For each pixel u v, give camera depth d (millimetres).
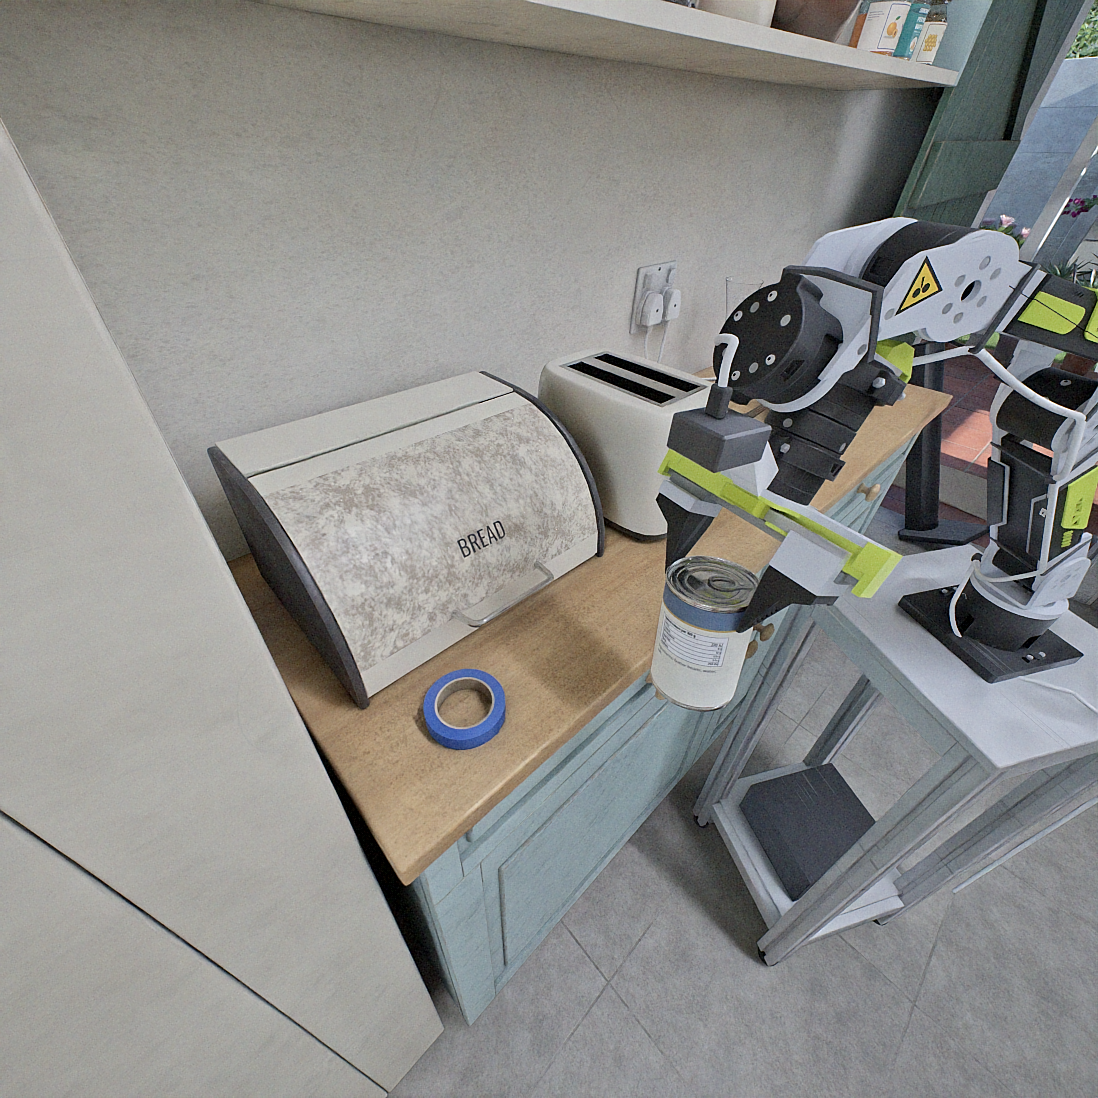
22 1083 299
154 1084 389
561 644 574
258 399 604
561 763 611
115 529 195
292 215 542
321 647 521
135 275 482
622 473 679
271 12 464
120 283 478
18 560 180
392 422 586
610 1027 998
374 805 433
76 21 397
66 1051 311
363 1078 734
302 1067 565
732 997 1038
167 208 476
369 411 607
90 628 206
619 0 443
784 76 844
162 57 433
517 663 551
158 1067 382
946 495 2517
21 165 142
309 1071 584
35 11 384
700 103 860
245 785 305
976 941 1129
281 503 474
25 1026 281
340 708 503
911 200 1206
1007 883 1217
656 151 843
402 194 606
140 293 490
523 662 553
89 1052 324
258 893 364
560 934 1106
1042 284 308
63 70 403
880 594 754
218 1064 439
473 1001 852
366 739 479
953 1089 958
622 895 1165
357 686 482
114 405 177
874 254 313
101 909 277
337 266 594
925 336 306
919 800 652
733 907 1155
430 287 684
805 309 280
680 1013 1017
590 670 547
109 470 185
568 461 632
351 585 471
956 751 594
